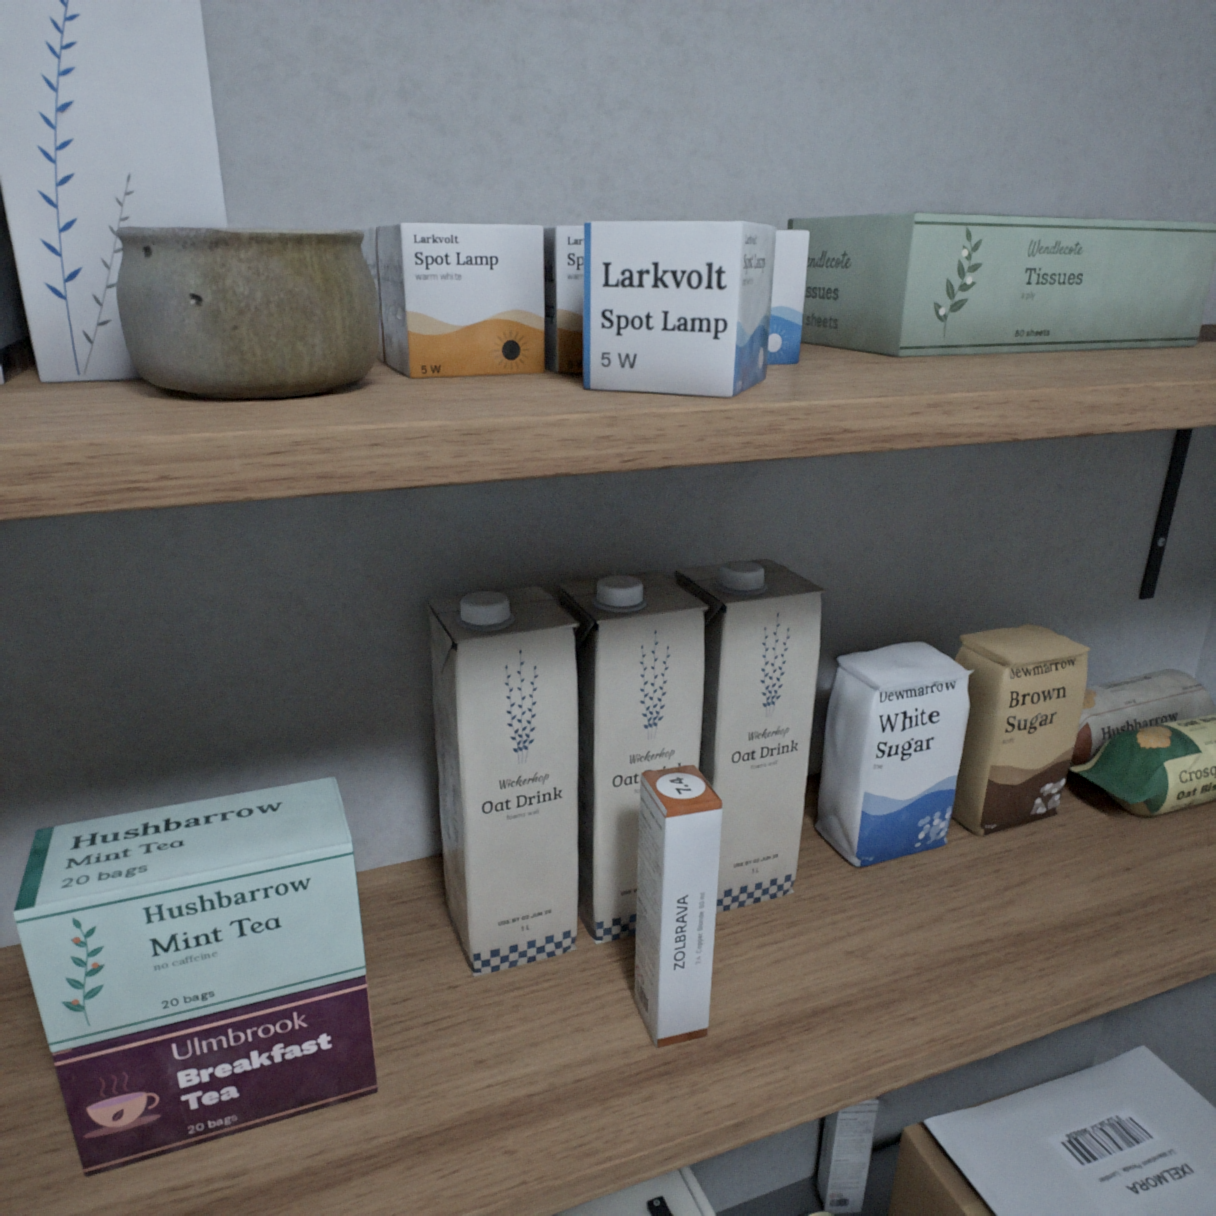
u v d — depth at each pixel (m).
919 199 0.652
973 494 0.761
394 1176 0.448
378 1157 0.457
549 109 0.544
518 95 0.536
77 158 0.358
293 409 0.321
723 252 0.335
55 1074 0.501
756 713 0.580
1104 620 0.872
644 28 0.548
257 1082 0.461
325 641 0.604
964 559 0.782
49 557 0.528
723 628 0.553
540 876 0.562
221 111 0.486
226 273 0.311
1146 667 0.918
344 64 0.499
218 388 0.327
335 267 0.331
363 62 0.502
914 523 0.749
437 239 0.384
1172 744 0.721
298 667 0.603
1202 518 0.874
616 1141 0.467
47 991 0.405
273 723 0.610
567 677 0.522
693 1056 0.517
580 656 0.549
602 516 0.646
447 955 0.590
